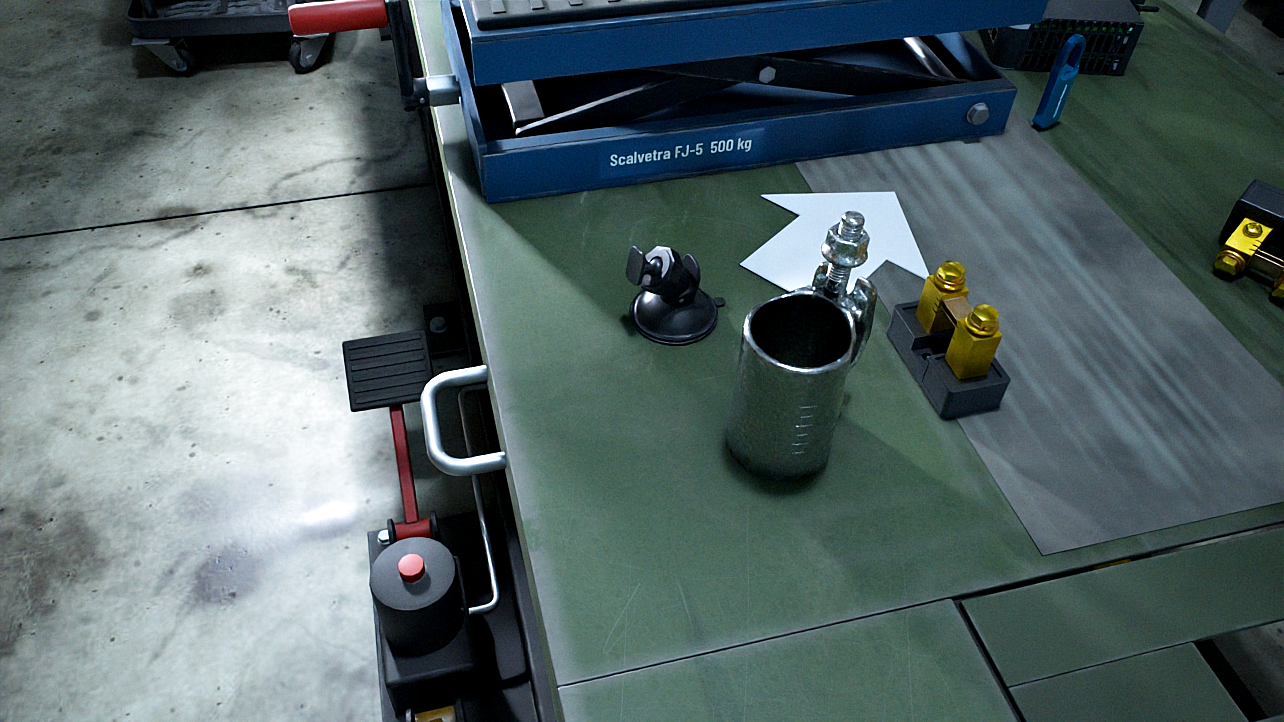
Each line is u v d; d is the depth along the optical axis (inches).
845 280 19.08
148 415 49.42
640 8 24.13
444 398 50.60
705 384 22.38
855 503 20.15
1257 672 40.88
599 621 18.18
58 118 67.87
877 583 18.85
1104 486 20.55
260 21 69.23
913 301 23.17
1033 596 18.73
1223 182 28.29
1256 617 18.51
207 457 47.65
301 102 69.88
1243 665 41.09
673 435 21.32
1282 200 25.05
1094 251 25.95
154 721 38.54
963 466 20.88
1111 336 23.71
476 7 23.74
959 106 28.58
